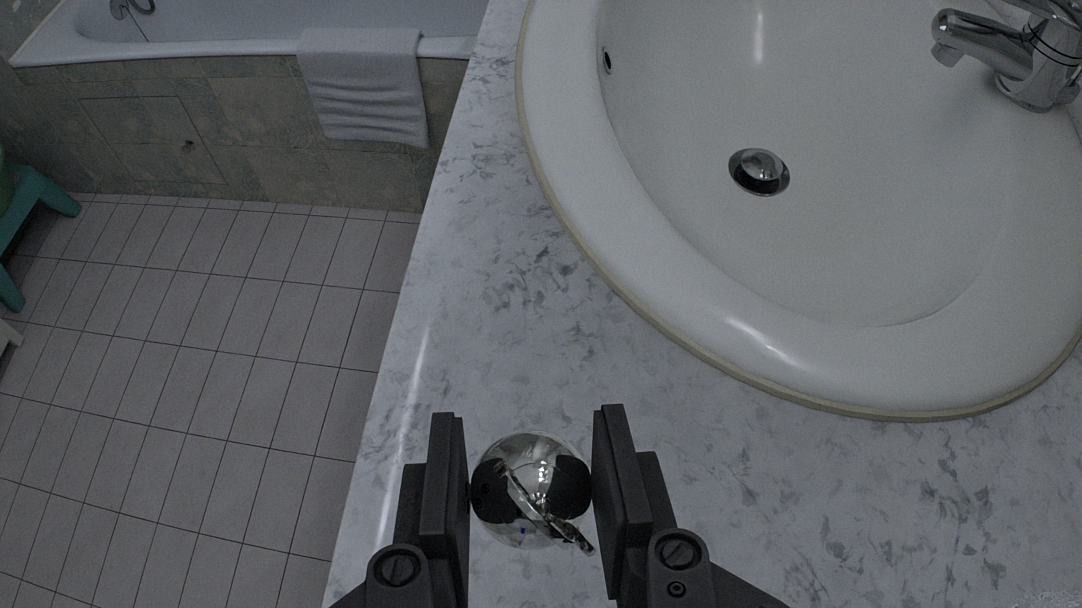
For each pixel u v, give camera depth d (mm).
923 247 457
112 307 1407
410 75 1142
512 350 340
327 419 1268
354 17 1706
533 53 449
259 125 1315
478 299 356
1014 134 416
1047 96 415
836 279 490
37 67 1186
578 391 328
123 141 1396
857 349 325
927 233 464
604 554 146
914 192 502
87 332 1373
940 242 443
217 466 1215
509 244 375
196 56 1154
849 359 323
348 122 1261
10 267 1477
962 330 331
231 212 1545
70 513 1153
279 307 1402
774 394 325
